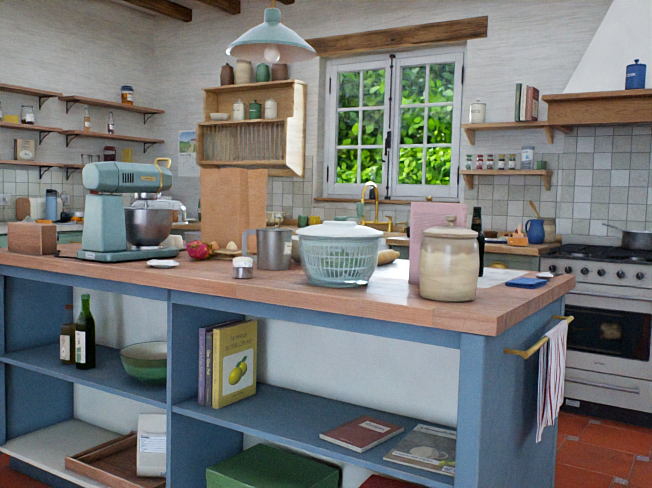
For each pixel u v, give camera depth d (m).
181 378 2.012
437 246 1.538
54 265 2.217
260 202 2.587
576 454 2.875
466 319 1.408
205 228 2.642
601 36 3.454
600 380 3.276
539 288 1.820
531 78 4.001
